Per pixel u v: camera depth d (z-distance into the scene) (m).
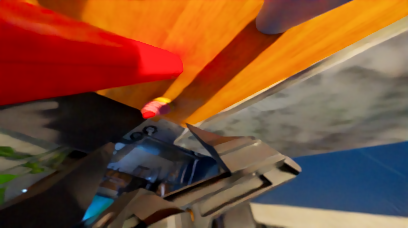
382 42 0.136
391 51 0.141
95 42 0.054
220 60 0.162
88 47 0.051
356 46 0.162
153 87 0.222
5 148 0.535
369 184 0.562
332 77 0.174
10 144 0.649
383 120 0.212
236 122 0.290
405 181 0.510
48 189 0.058
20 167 0.973
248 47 0.144
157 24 0.144
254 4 0.116
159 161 2.756
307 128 0.261
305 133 0.275
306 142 0.299
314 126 0.253
